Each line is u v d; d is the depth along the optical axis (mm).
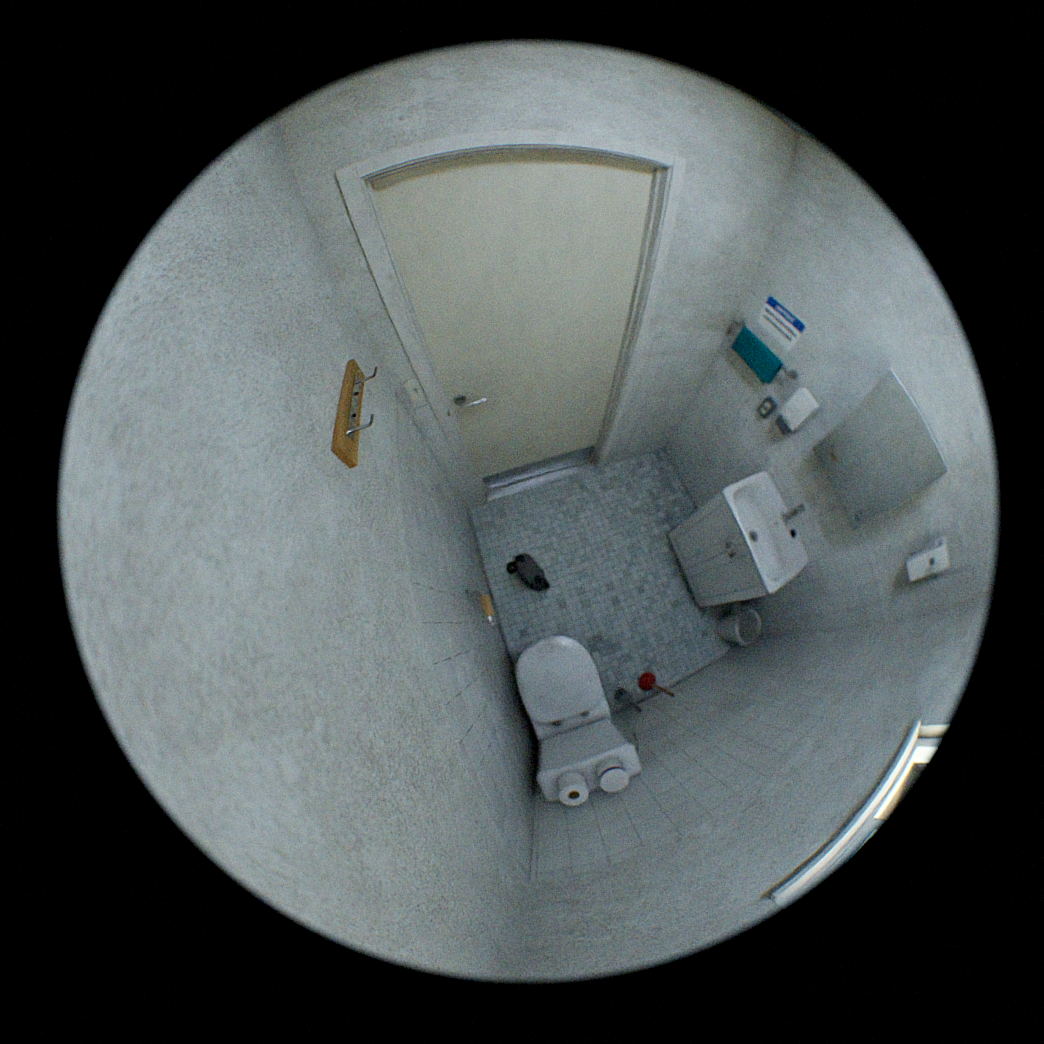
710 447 1653
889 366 291
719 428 1502
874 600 541
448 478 1675
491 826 377
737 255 635
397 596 551
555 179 429
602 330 1083
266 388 257
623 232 636
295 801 95
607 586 1833
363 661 344
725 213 450
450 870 173
